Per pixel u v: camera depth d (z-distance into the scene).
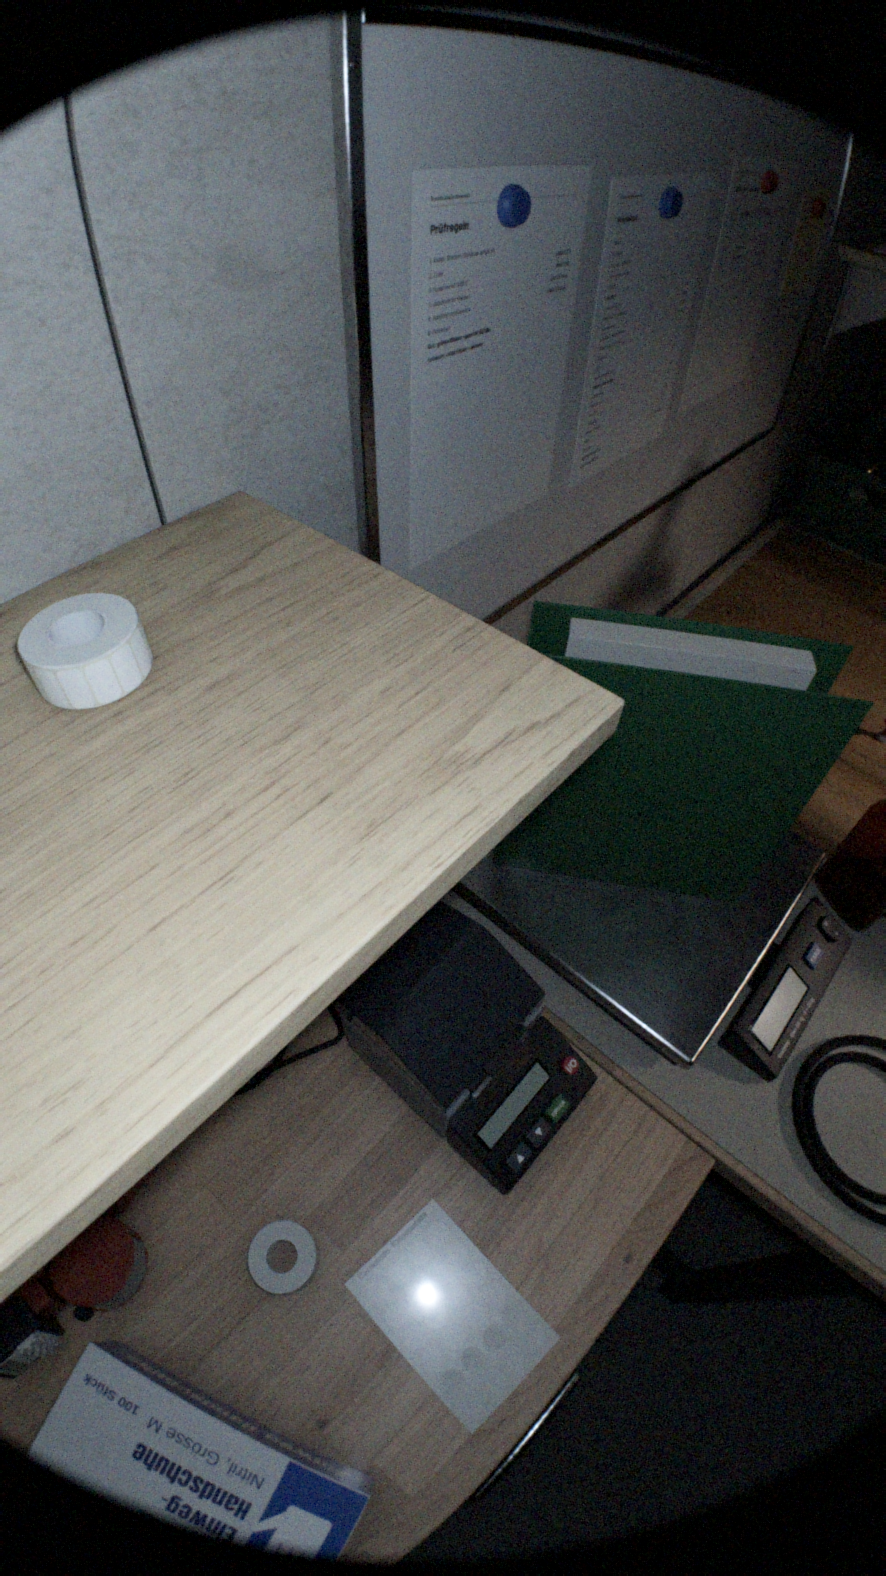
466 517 0.627
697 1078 0.698
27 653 0.291
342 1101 0.618
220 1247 0.537
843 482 1.308
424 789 0.277
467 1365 0.484
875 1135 0.653
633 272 0.602
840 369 1.322
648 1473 1.042
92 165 0.269
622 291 0.607
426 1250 0.539
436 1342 0.495
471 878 0.785
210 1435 0.403
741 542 1.423
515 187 0.436
